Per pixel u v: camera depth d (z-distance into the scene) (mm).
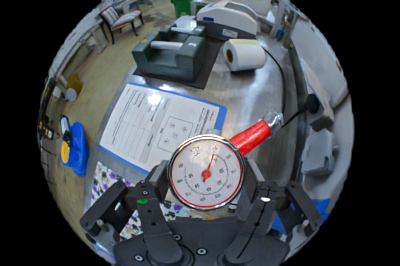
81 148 970
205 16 358
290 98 384
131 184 311
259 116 364
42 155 1054
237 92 386
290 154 329
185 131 348
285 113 367
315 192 149
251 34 369
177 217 59
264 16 441
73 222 751
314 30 122
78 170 1030
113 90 1412
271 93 388
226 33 411
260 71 414
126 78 411
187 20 526
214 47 441
